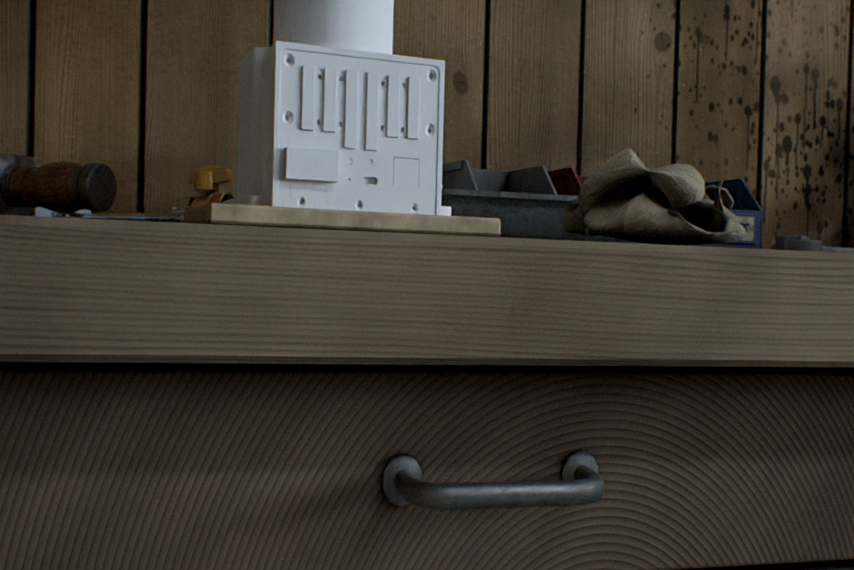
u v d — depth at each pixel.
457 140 1.215
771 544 0.528
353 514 0.463
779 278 0.485
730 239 0.563
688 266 0.471
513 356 0.447
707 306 0.475
